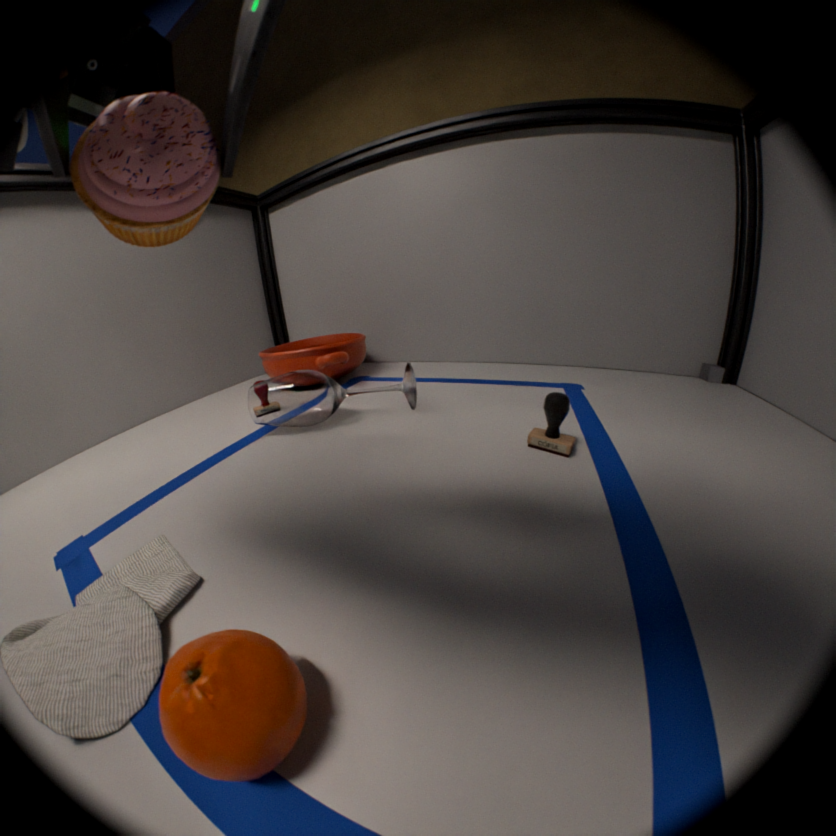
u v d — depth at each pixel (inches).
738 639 2.62
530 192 17.43
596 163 14.15
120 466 12.22
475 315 24.22
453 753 2.59
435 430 12.87
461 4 10.96
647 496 6.86
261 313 31.25
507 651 3.99
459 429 12.72
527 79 13.95
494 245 20.70
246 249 27.24
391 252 24.50
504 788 2.03
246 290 28.58
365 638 4.54
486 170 17.83
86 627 3.42
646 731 2.12
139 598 4.44
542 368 22.26
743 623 2.81
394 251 24.34
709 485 6.53
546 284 20.45
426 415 14.68
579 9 7.99
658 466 8.05
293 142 24.45
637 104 9.64
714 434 9.22
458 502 8.08
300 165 25.75
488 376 20.96
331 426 14.55
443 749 2.66
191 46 18.79
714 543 4.68
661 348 18.23
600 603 4.40
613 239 16.45
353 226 24.58
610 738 2.24
